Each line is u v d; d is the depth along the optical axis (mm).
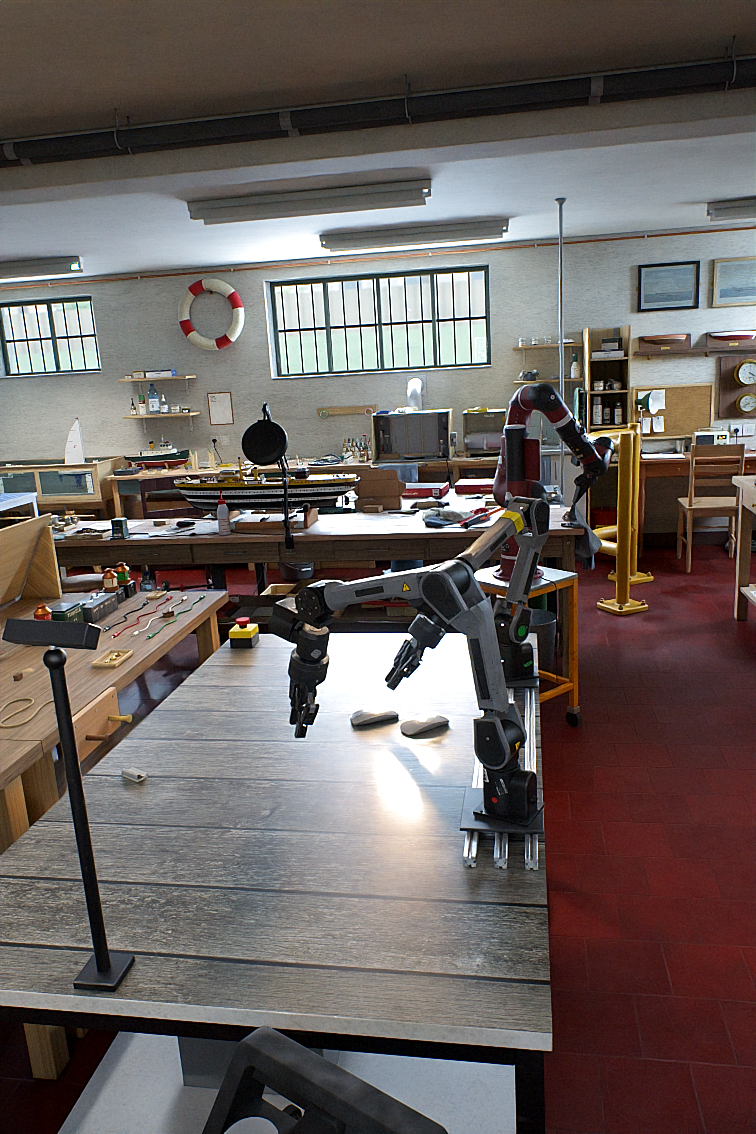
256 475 4229
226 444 7108
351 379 6807
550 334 6478
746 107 2583
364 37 2244
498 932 1169
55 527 4515
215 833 1463
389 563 6682
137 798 1602
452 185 4201
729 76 2402
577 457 3484
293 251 6202
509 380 6611
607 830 2774
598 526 6352
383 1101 790
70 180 2968
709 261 6178
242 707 2008
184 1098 1566
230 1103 851
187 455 6889
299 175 3039
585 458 3467
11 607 2900
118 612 2758
